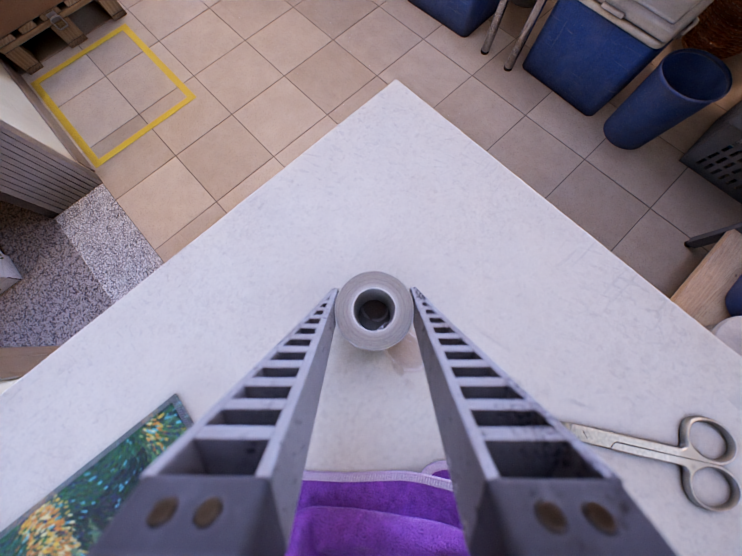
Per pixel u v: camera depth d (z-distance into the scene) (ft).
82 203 3.855
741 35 3.635
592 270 0.612
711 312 2.751
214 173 3.909
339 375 0.575
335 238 0.648
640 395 0.549
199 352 0.594
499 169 0.678
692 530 0.494
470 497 0.192
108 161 4.009
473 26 4.260
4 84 3.737
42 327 3.449
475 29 4.369
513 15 4.447
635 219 3.557
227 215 0.671
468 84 4.146
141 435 0.550
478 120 3.988
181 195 3.839
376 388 0.566
